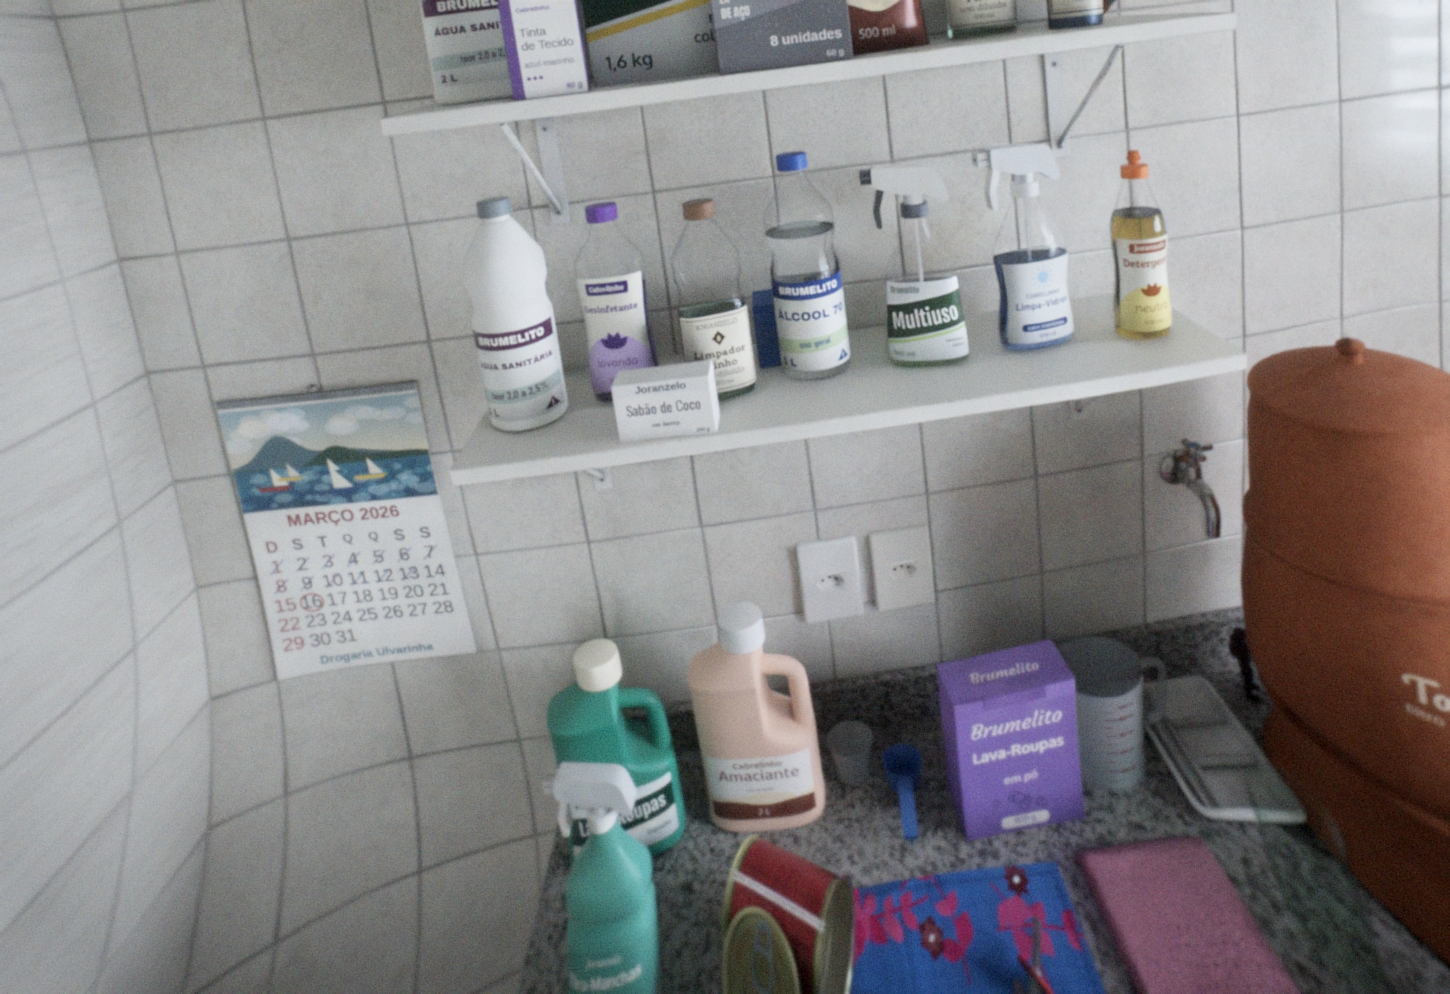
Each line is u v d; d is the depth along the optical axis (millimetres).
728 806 1019
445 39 865
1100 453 1150
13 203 913
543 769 1170
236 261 1046
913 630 1171
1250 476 991
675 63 881
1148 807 1006
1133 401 1143
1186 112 1092
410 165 1043
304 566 1097
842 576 1142
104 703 995
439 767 1159
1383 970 921
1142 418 1148
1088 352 946
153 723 1051
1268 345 1145
